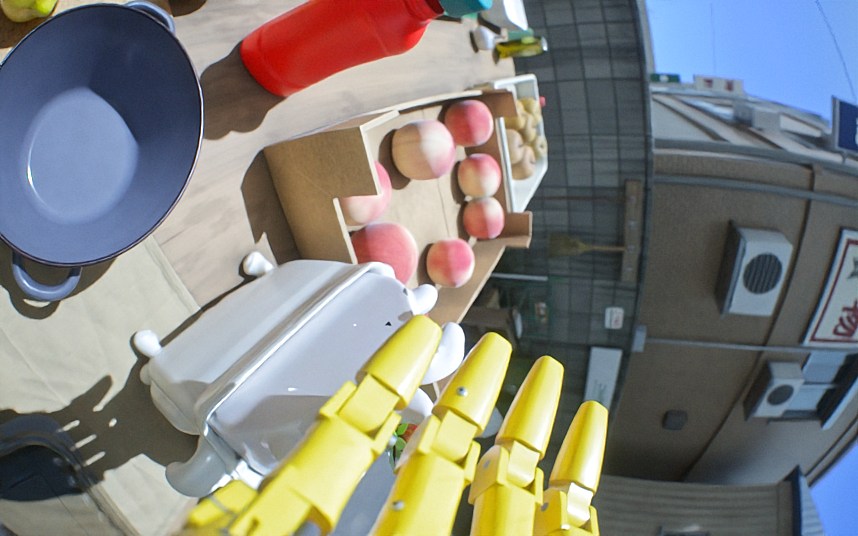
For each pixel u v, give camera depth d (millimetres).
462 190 601
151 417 187
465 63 626
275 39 207
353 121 241
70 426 125
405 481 58
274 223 293
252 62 228
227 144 238
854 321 1829
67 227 122
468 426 77
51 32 56
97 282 154
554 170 2386
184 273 218
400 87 442
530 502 65
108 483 142
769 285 2207
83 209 136
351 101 362
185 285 219
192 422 136
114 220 143
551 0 1676
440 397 82
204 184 226
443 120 541
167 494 187
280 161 265
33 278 109
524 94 936
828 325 2101
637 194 2118
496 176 576
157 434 190
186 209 215
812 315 2251
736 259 2288
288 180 272
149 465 178
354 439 57
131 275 178
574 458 81
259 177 272
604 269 2628
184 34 175
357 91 368
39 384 108
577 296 2888
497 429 2677
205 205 229
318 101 319
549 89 2062
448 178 571
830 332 2106
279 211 297
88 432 137
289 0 253
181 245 214
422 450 65
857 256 1599
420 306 189
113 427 157
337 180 249
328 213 270
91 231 130
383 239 337
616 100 1894
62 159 115
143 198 152
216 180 235
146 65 127
